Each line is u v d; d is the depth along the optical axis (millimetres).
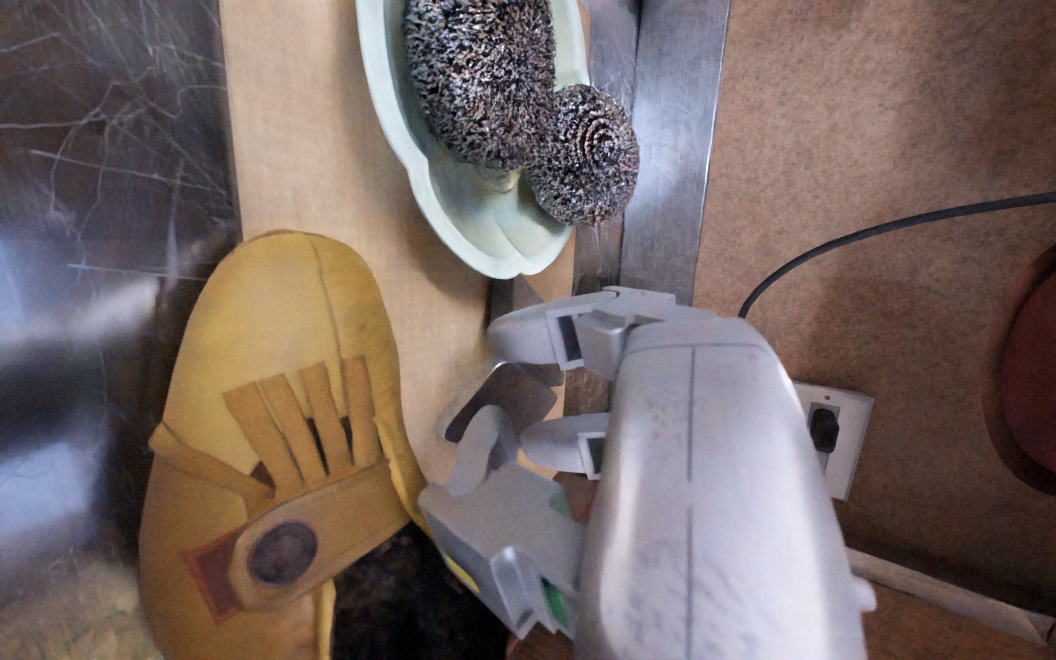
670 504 57
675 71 394
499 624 123
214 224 114
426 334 193
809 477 56
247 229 119
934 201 328
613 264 445
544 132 183
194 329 98
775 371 73
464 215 186
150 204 102
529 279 274
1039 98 288
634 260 455
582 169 208
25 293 86
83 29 88
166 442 90
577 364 148
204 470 89
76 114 89
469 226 186
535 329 145
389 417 127
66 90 87
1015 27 288
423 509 101
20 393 88
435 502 100
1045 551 333
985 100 302
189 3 103
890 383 367
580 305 137
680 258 427
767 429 59
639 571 53
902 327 354
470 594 118
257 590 86
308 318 107
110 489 103
